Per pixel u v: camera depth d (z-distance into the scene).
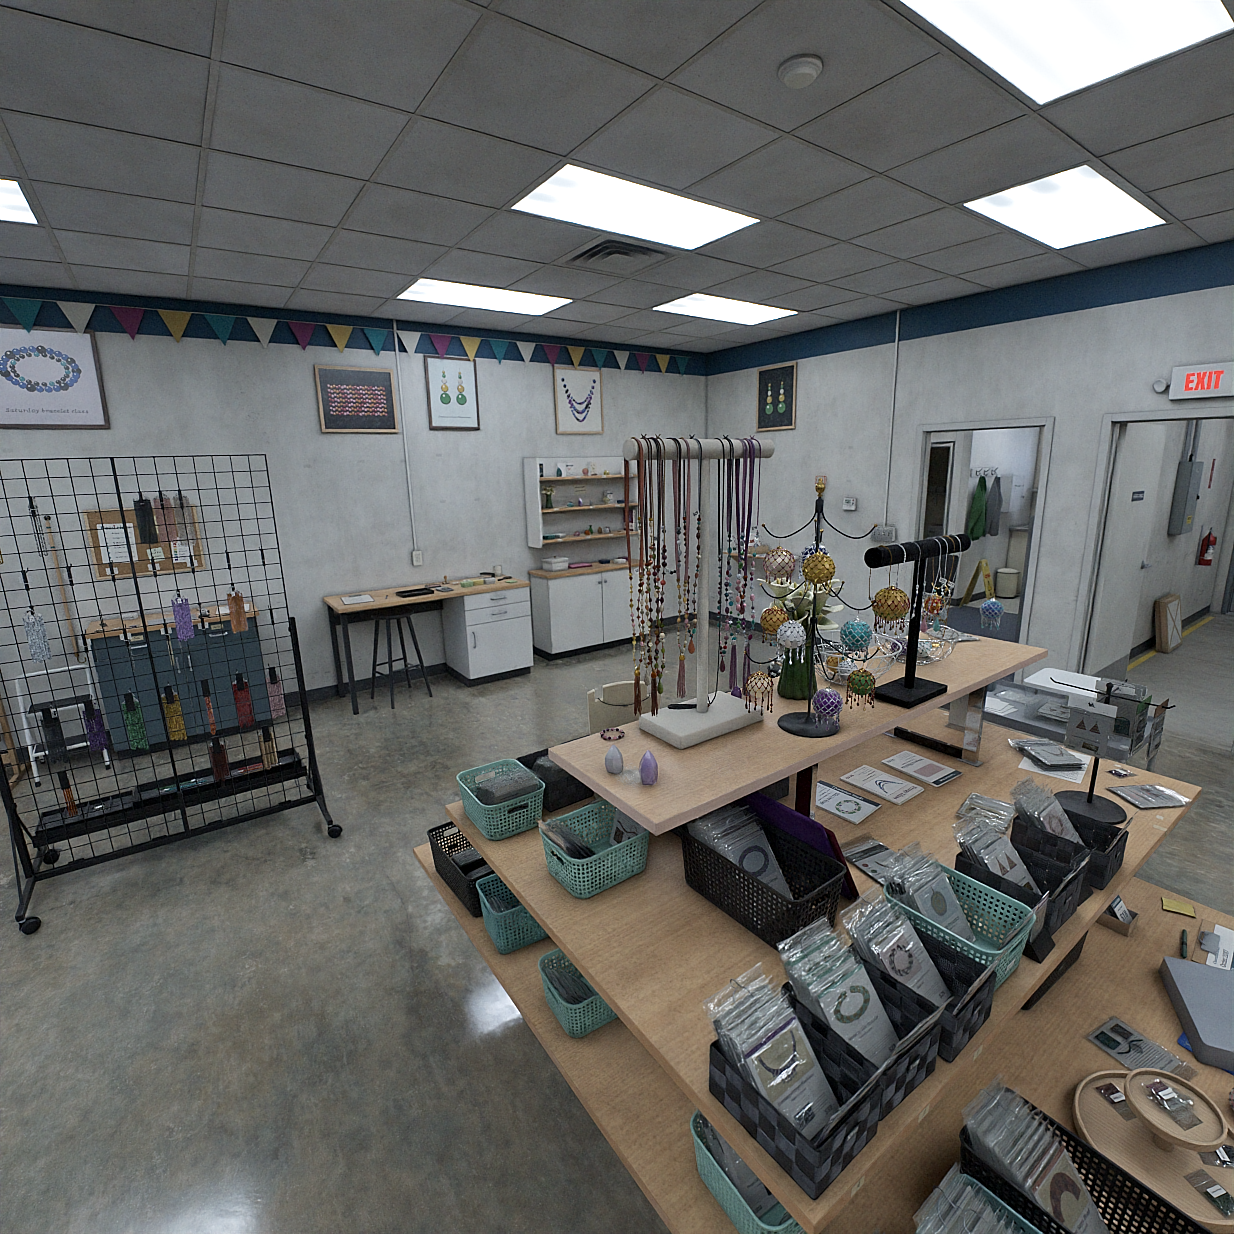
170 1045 2.020
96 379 4.000
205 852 3.093
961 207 3.011
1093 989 1.559
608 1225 1.509
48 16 1.559
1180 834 3.012
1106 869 1.371
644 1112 1.299
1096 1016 1.481
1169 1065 1.339
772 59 1.865
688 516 1.389
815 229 3.289
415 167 2.497
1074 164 2.557
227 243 3.223
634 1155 1.215
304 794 3.649
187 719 4.263
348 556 5.130
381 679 5.466
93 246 3.167
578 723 4.584
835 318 5.355
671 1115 1.291
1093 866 1.389
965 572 7.883
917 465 5.171
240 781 3.233
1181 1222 1.037
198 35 1.672
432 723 4.647
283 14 1.610
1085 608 4.352
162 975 2.315
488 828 1.639
